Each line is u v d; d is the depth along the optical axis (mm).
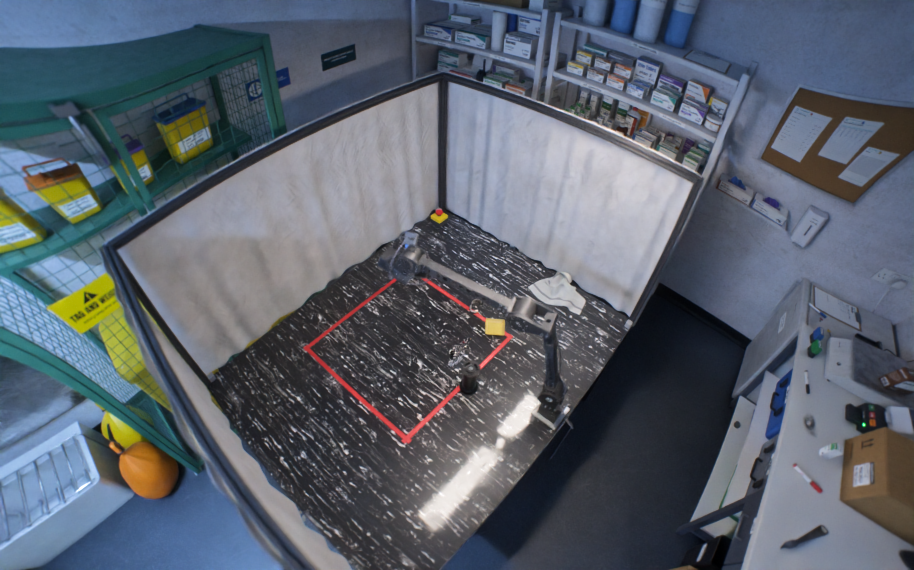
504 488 1400
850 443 1329
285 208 1548
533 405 1621
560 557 1887
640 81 1994
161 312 1290
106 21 1288
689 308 2992
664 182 1412
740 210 2264
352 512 1317
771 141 1871
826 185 1786
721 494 1908
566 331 1863
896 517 1107
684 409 2459
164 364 729
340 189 1731
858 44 1450
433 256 2148
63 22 1222
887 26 1392
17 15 1161
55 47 1215
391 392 1639
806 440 1370
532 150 1759
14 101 811
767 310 2486
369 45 2426
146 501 1890
